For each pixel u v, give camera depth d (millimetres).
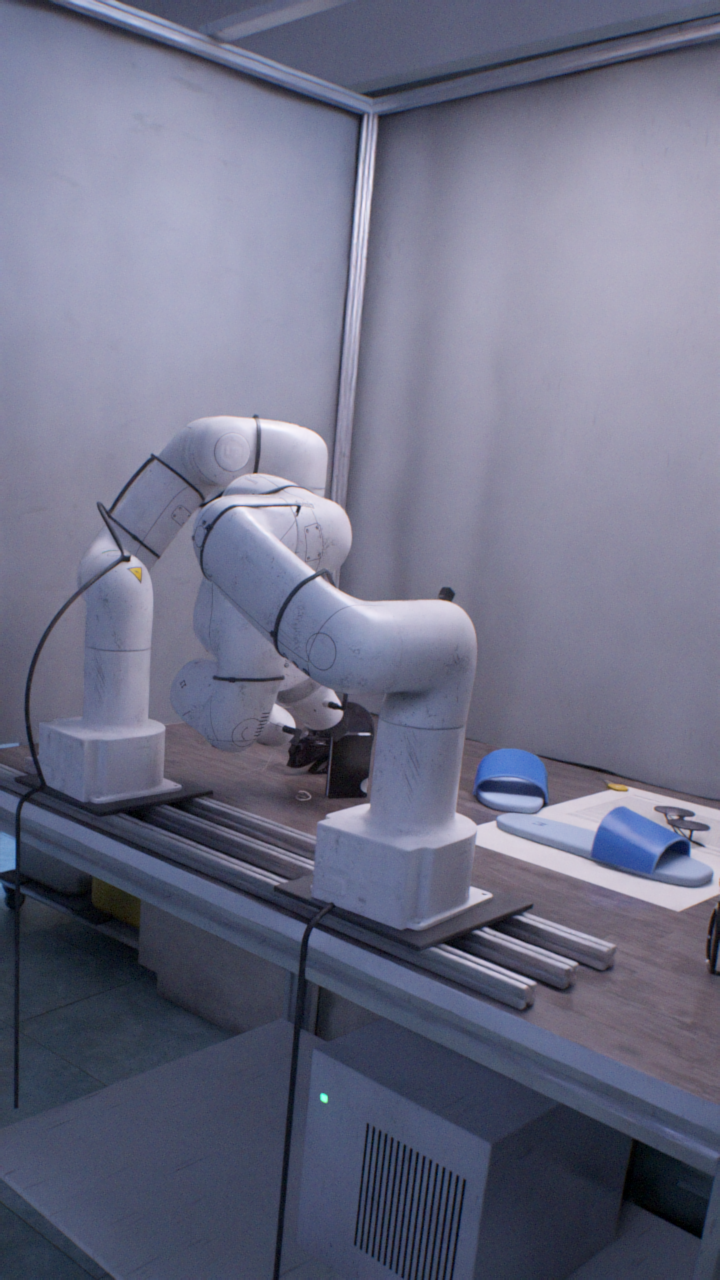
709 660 1585
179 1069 2061
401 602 999
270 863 1230
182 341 1726
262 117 1734
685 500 1588
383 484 1973
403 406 1921
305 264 1858
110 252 1620
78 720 1426
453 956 988
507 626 1818
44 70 1481
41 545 1654
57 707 1746
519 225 1714
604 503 1677
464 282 1788
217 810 1378
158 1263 1560
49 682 1723
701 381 1549
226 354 1799
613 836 1292
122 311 1655
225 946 2551
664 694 1647
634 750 1701
